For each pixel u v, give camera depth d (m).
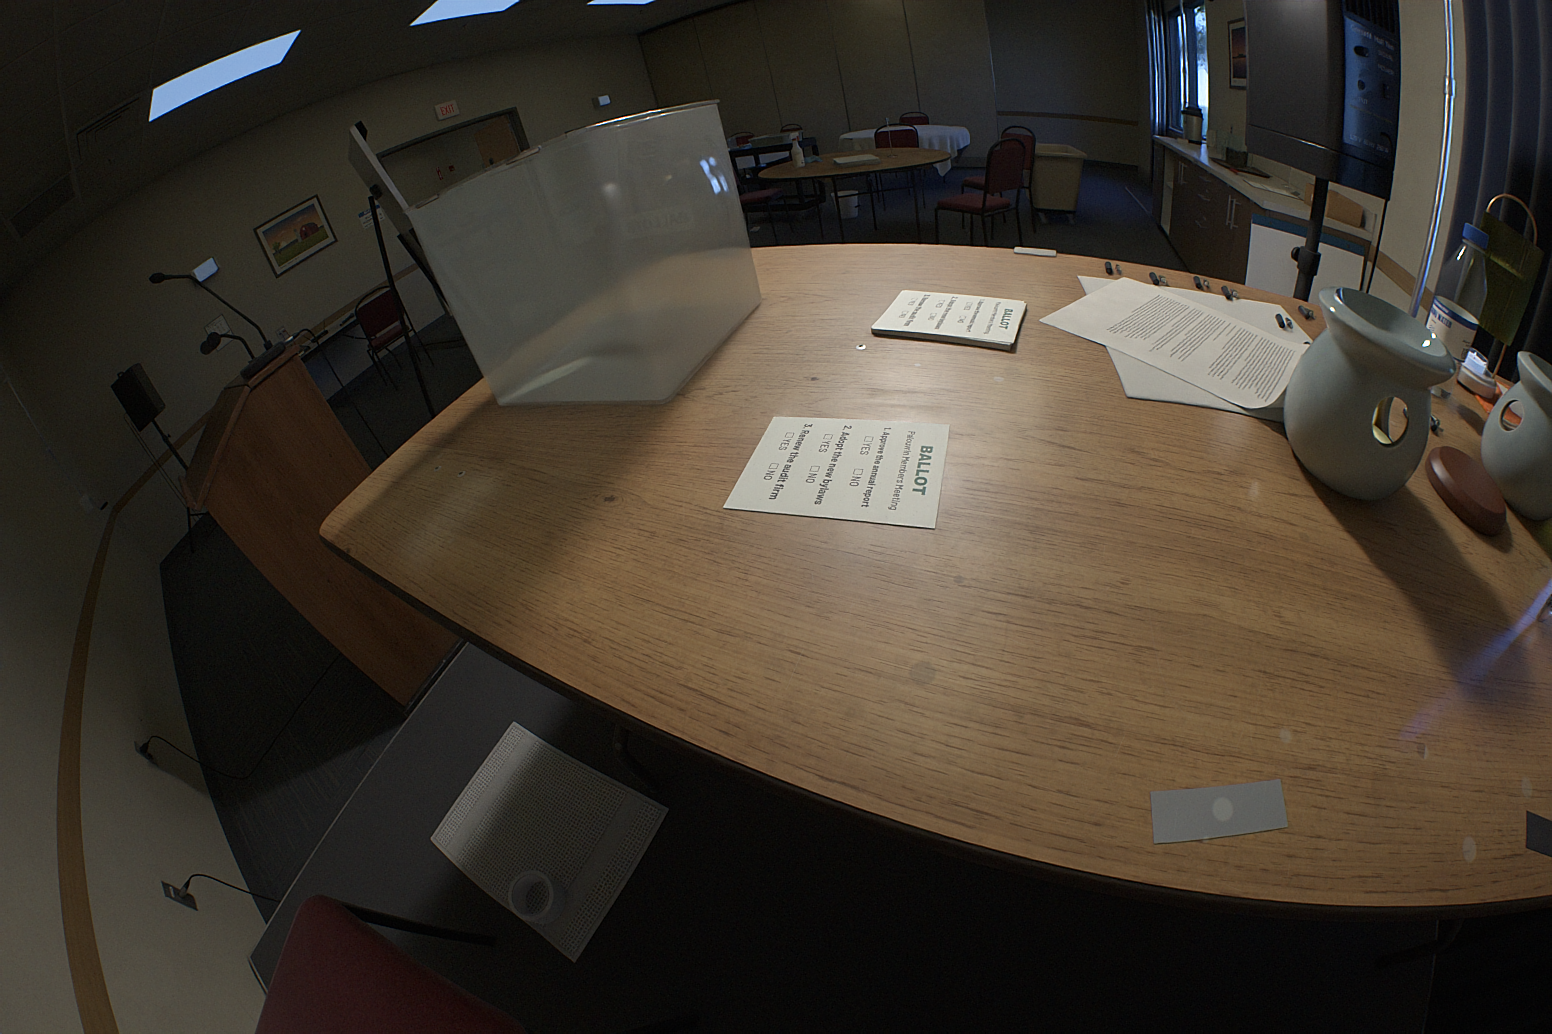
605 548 0.363
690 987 0.684
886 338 0.502
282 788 1.388
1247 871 0.136
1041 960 0.600
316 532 1.182
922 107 6.038
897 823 0.202
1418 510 0.209
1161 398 0.358
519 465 0.473
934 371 0.442
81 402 2.106
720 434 0.434
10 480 0.886
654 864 0.857
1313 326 0.404
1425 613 0.164
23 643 0.603
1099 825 0.176
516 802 0.982
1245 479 0.281
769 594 0.305
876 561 0.306
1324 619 0.196
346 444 1.224
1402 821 0.107
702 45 6.445
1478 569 0.155
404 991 0.349
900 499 0.337
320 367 4.377
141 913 0.470
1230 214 1.837
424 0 2.389
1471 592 0.150
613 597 0.328
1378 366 0.181
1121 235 3.611
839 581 0.302
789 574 0.313
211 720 1.691
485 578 0.367
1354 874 0.107
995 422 0.376
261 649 1.990
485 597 0.352
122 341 2.366
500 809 0.974
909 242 3.954
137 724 1.100
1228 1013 0.406
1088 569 0.268
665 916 0.783
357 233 4.283
